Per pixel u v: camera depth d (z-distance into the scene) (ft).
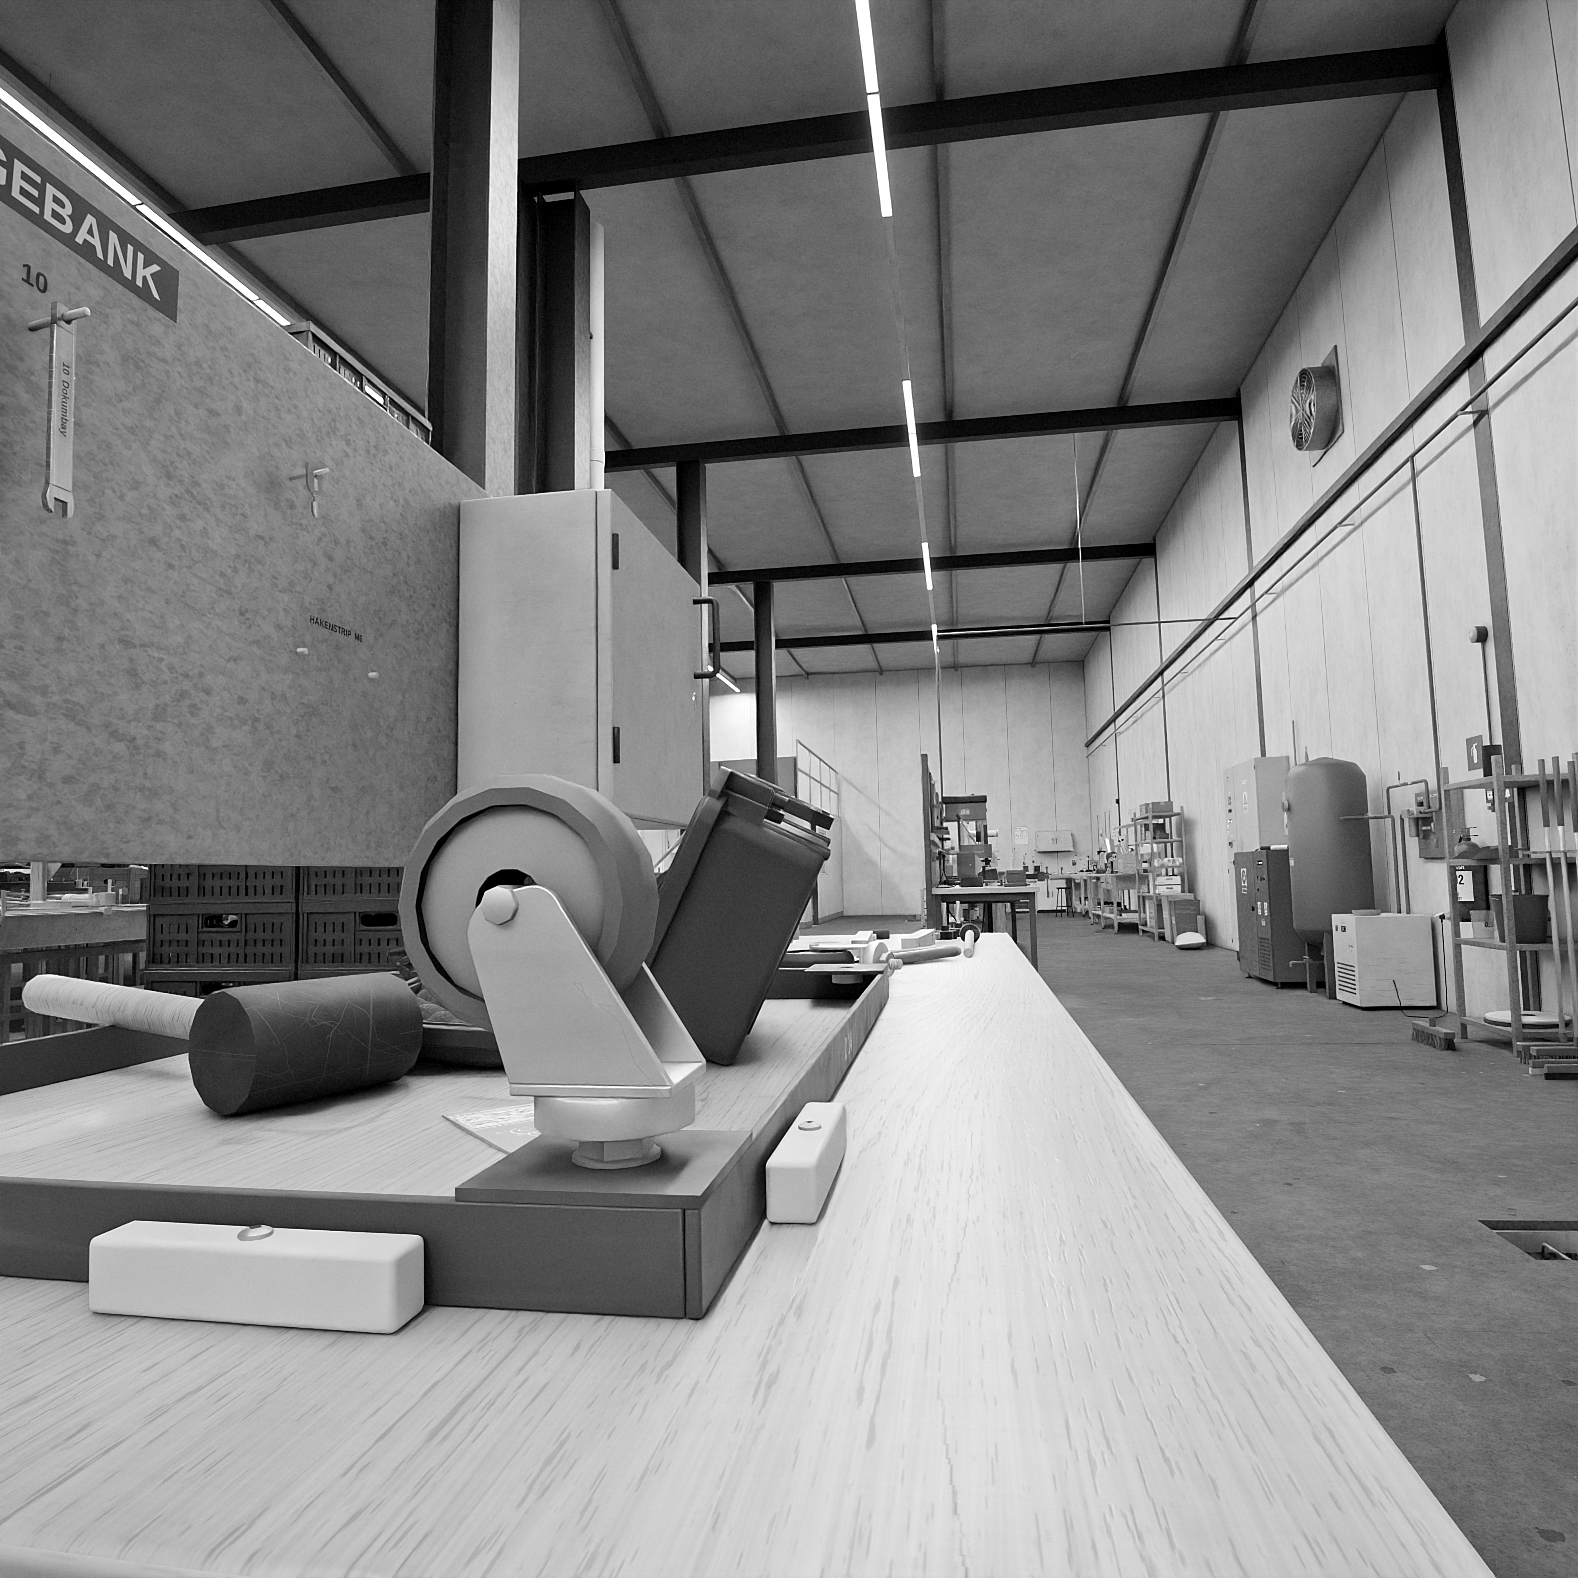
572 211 23.181
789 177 24.141
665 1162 0.859
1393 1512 0.504
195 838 2.687
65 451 2.190
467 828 0.891
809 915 64.479
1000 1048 1.914
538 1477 0.558
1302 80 20.164
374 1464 0.572
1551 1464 5.269
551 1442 0.594
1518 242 17.683
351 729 3.416
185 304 2.702
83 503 2.360
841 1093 1.553
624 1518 0.520
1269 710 33.538
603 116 21.993
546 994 0.841
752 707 85.263
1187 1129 12.564
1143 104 20.632
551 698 4.086
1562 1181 9.981
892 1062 1.799
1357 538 25.624
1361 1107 13.386
